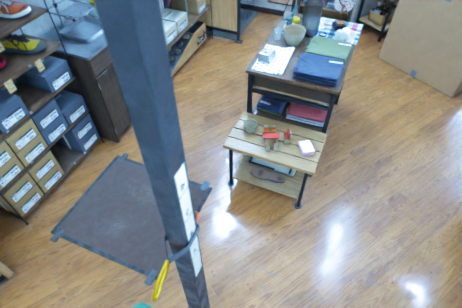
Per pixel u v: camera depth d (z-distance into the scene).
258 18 4.480
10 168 2.187
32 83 2.342
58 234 2.380
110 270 2.208
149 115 0.534
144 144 0.600
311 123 2.515
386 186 2.638
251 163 2.645
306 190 2.621
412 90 3.434
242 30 4.261
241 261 2.241
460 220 2.430
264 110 2.626
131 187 2.650
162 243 2.329
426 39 3.303
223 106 3.297
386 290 2.105
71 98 2.572
